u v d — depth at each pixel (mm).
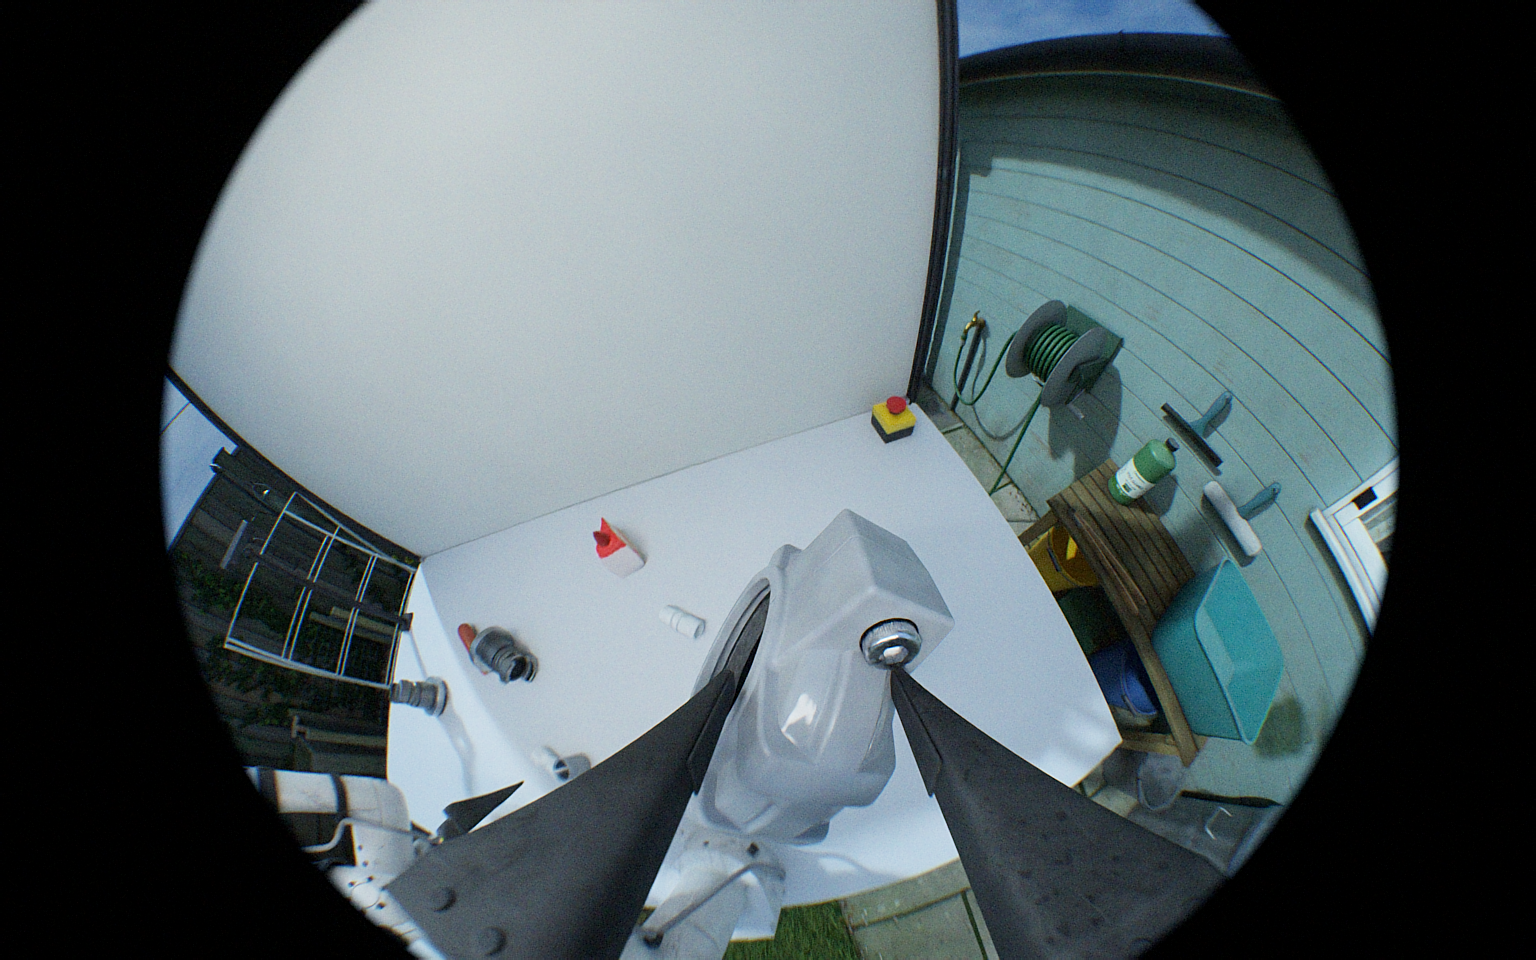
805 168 257
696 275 334
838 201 297
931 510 469
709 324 394
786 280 372
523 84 95
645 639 401
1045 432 1011
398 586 1080
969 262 1080
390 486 352
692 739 57
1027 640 304
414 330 217
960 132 697
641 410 472
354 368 185
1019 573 368
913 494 494
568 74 107
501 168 151
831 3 96
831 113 206
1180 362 380
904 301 440
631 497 588
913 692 74
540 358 340
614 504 583
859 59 152
